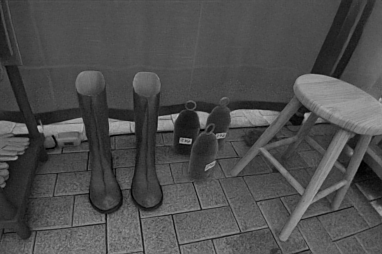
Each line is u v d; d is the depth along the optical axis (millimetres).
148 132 751
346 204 895
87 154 942
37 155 755
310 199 653
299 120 1260
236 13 880
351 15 878
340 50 992
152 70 944
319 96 598
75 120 1094
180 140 938
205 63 1011
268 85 1156
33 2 670
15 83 648
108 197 734
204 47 958
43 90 882
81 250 646
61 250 636
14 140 762
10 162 703
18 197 614
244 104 1226
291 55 1068
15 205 594
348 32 933
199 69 1019
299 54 1071
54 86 883
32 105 918
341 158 1123
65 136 929
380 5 981
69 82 896
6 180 649
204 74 1048
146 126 732
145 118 710
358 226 817
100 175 773
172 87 1017
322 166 609
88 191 804
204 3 832
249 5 875
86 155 936
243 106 1235
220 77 1065
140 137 776
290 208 853
